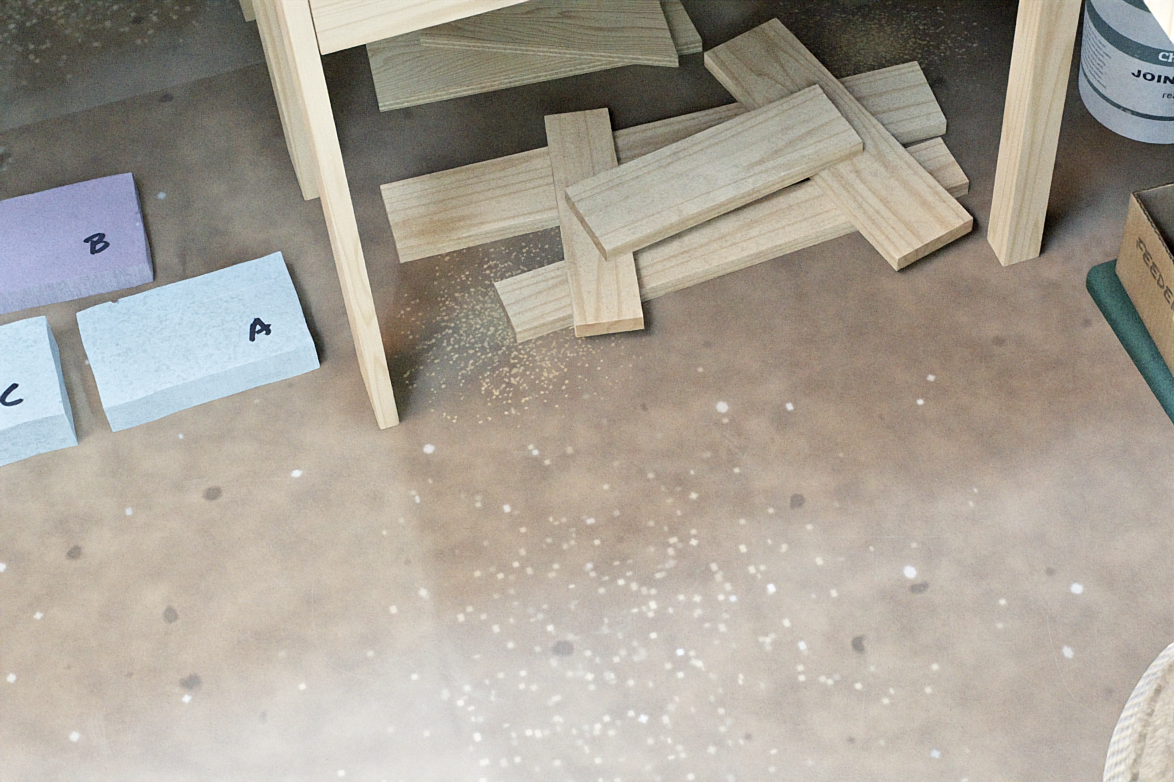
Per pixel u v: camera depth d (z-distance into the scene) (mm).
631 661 1880
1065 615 1885
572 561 1940
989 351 2051
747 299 2101
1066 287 2091
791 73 2217
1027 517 1944
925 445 1994
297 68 1655
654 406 2033
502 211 2154
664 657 1880
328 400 2055
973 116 2223
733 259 2106
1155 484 1958
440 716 1858
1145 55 2092
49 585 1952
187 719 1868
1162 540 1924
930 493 1964
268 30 2012
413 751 1840
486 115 2256
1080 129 2206
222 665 1897
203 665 1898
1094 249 2116
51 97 2300
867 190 2122
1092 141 2196
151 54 2330
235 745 1851
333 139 1724
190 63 2319
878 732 1830
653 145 2195
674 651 1883
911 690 1851
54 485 2014
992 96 2237
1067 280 2095
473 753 1836
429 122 2254
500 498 1983
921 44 2284
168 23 2356
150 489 2007
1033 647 1869
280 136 2253
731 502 1968
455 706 1863
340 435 2031
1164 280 1943
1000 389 2026
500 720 1853
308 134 1763
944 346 2057
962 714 1835
